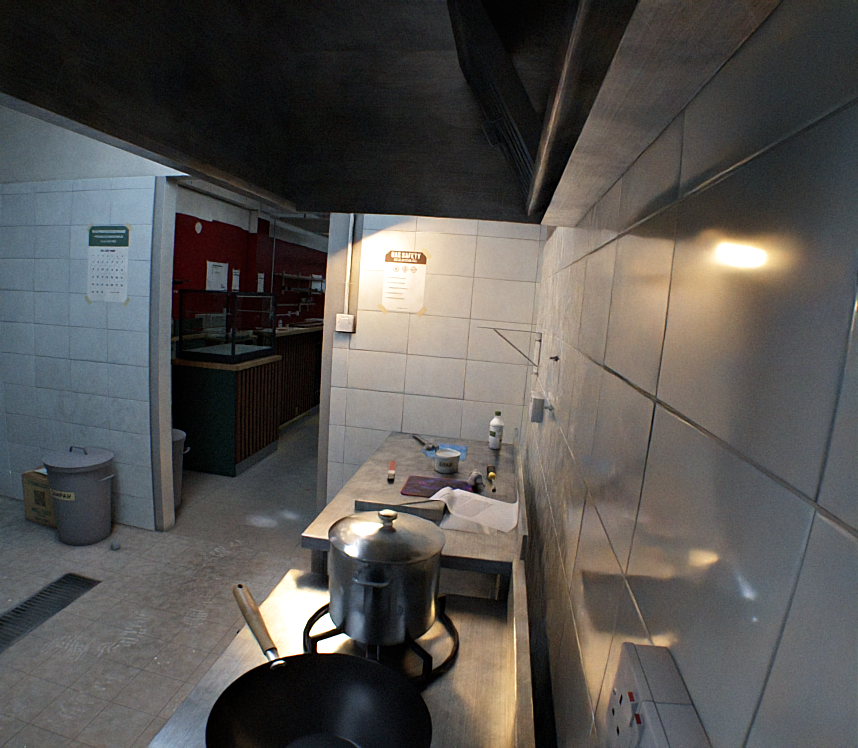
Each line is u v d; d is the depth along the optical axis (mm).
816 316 252
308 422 6086
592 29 402
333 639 1110
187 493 3693
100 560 2625
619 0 365
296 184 1419
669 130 536
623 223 755
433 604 1069
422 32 1218
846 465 216
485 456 2273
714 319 393
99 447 3022
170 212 2820
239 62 1078
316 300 11699
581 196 962
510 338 2606
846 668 193
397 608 1001
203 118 984
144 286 2821
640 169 664
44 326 2955
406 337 2672
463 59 1171
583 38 414
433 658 1075
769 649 257
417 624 1032
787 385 277
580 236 1224
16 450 3129
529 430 2374
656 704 336
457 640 1122
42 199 2832
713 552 350
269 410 4650
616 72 428
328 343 2740
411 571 998
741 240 350
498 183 1351
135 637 2062
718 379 377
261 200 1266
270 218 8907
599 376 856
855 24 215
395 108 1353
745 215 345
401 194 1387
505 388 2646
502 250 2546
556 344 1572
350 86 1358
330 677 830
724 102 383
